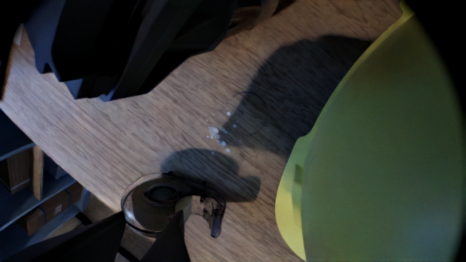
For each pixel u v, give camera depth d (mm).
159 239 109
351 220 75
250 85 174
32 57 231
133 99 214
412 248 53
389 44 91
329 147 103
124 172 264
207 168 223
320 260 96
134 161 250
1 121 819
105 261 138
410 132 58
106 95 60
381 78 81
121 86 60
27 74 246
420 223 51
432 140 51
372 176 68
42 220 1365
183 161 228
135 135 233
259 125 186
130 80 60
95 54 51
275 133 185
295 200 155
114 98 64
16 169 980
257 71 167
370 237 66
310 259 111
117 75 54
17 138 823
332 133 105
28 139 853
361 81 98
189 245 287
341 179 84
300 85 162
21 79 254
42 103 259
